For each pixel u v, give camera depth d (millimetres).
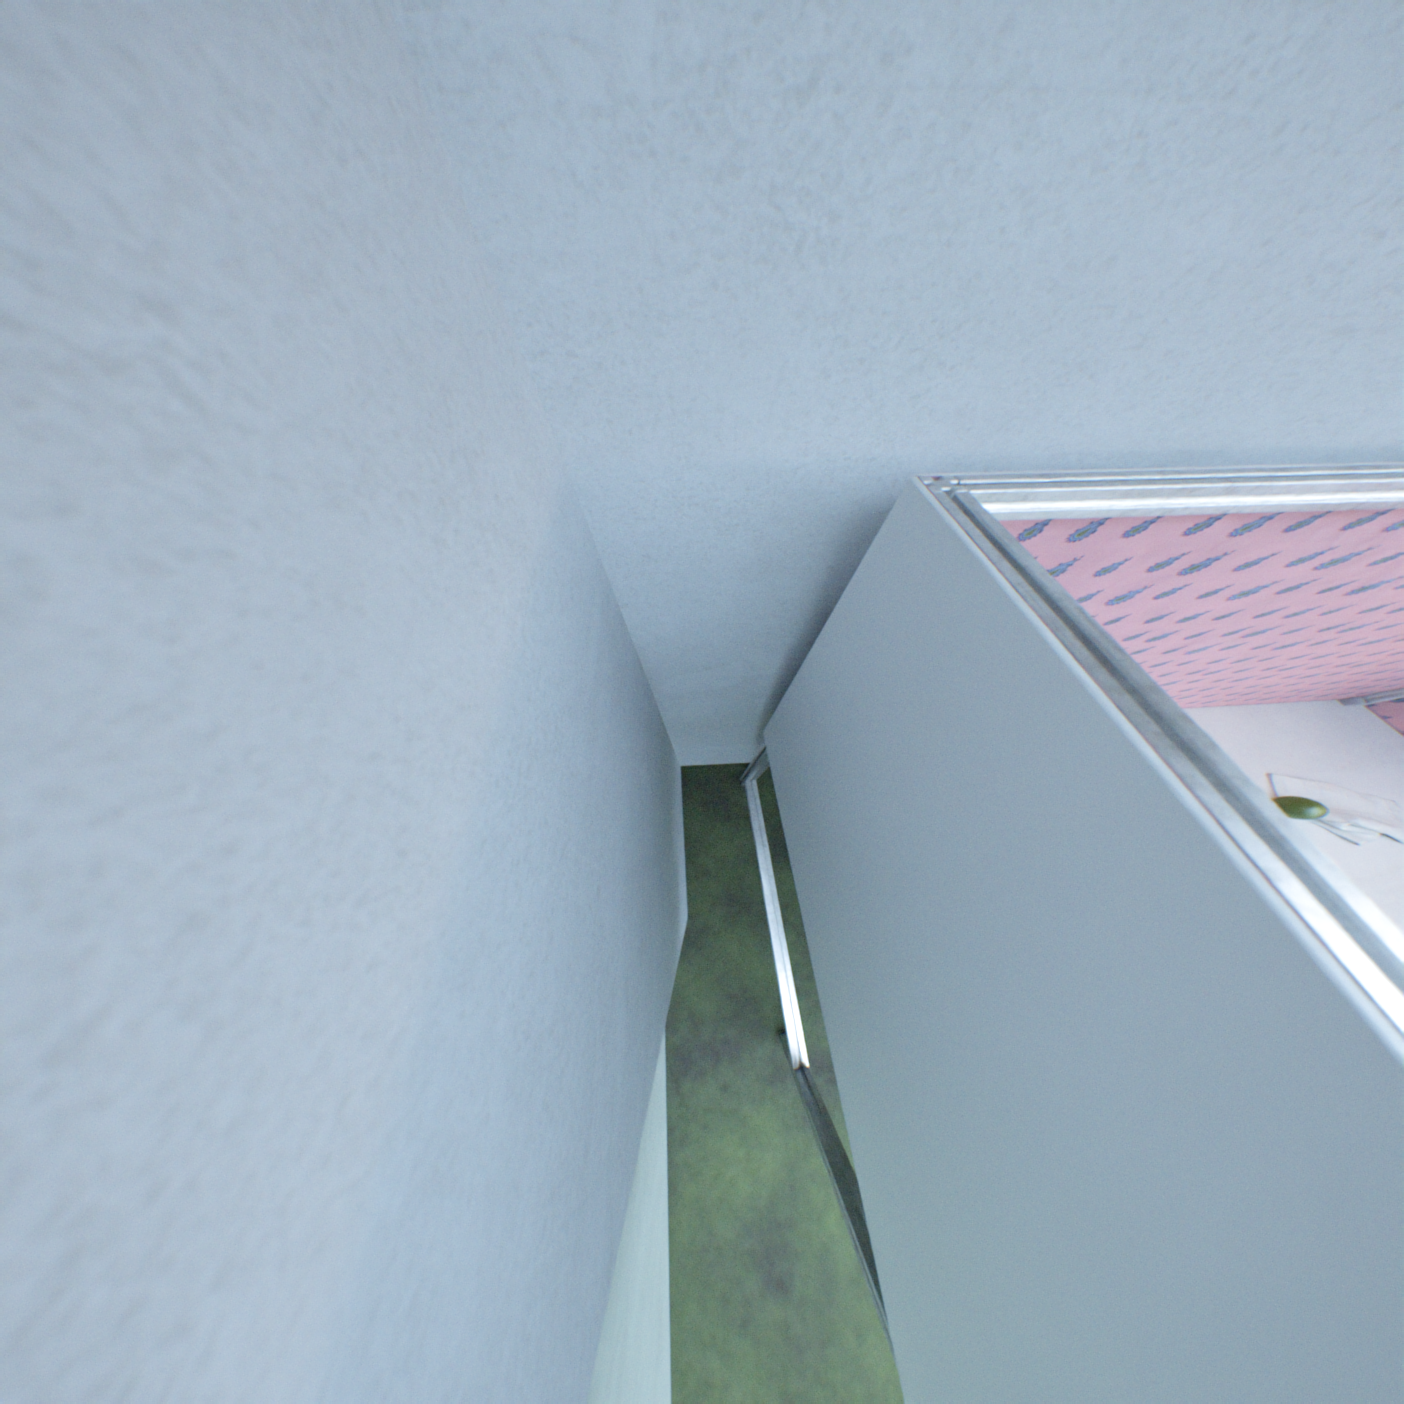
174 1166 62
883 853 363
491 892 159
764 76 157
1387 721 986
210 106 80
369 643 109
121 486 63
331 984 90
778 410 282
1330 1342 111
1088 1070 177
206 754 71
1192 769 140
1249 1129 124
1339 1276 108
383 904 106
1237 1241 130
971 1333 293
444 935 129
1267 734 965
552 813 230
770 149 173
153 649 65
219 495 76
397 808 114
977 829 235
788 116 166
